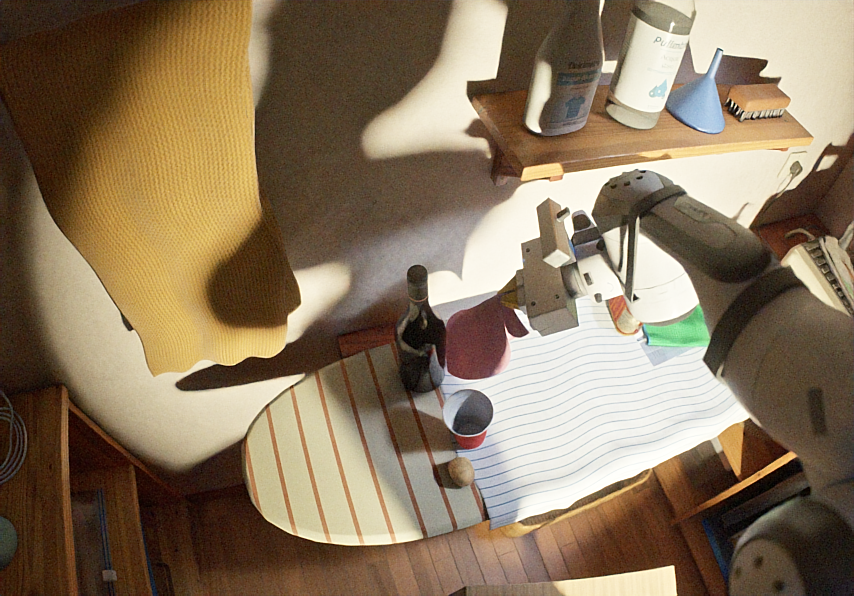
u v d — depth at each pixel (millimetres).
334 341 1033
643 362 973
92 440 1004
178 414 1072
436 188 786
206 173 505
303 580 1426
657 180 500
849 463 230
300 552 1482
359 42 554
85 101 382
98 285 699
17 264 601
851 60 817
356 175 715
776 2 649
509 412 898
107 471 1129
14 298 645
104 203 474
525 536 1557
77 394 891
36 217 561
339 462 826
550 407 908
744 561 234
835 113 959
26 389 821
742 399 339
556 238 597
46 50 327
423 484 813
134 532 1045
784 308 316
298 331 966
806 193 1234
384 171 726
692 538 1467
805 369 271
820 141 1037
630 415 903
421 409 894
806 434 261
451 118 687
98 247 507
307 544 1500
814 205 1321
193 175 501
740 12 653
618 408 911
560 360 968
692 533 1478
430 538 1542
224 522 1513
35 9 373
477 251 947
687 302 527
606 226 526
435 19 558
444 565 1490
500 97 662
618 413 905
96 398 923
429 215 830
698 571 1456
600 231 545
